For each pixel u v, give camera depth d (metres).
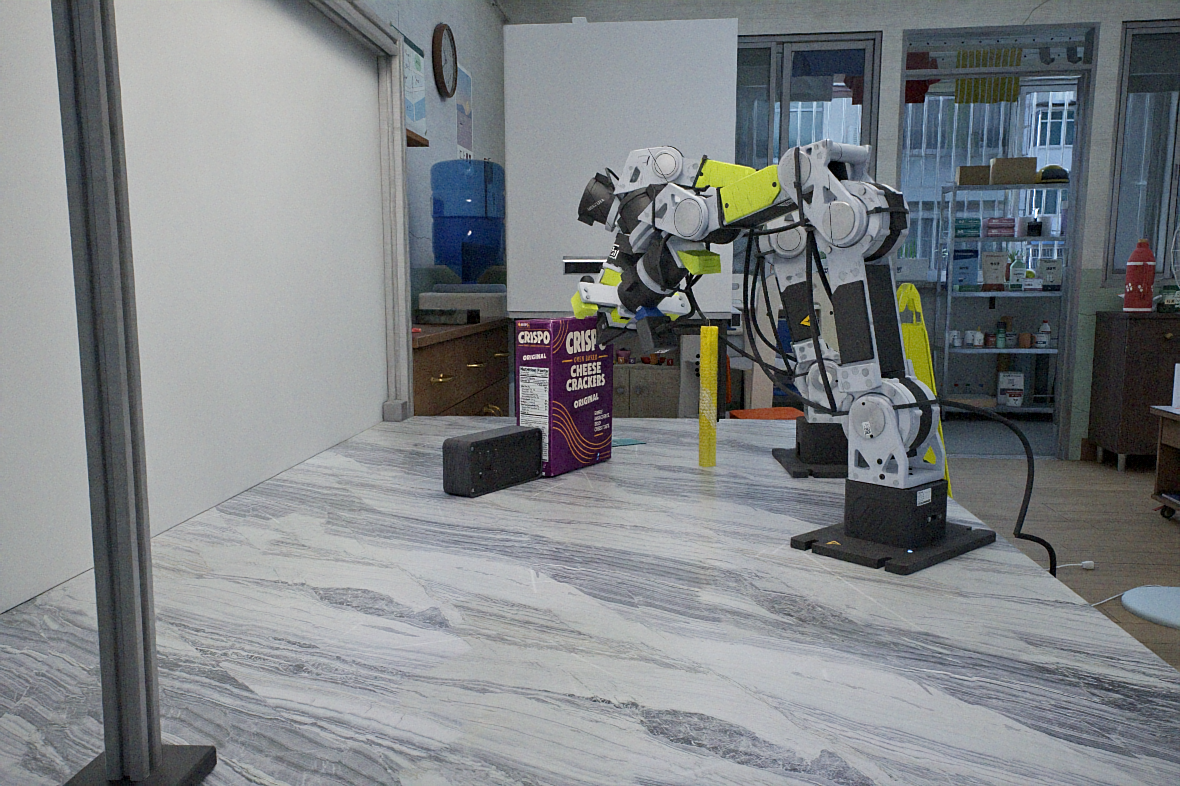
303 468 1.381
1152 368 4.820
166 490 1.043
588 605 0.803
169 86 1.045
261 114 1.278
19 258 0.808
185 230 1.079
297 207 1.403
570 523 1.070
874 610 0.793
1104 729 0.589
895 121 5.139
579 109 2.610
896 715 0.604
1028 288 6.529
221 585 0.859
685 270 1.159
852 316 0.965
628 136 2.607
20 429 0.810
